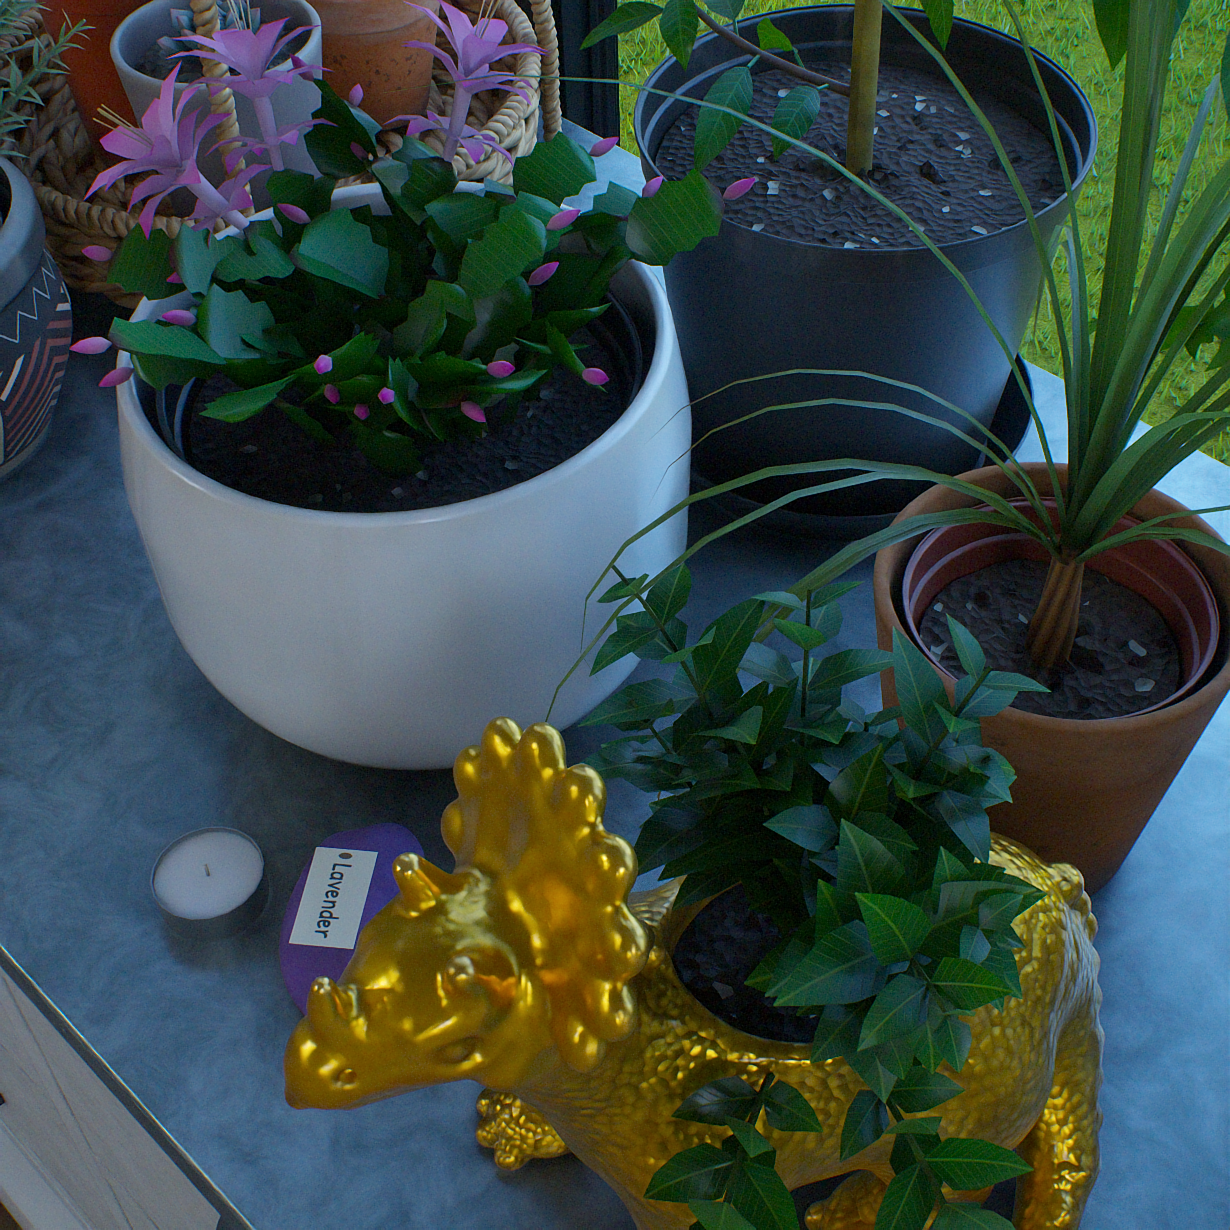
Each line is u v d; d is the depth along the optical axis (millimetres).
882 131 682
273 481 564
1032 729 497
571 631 558
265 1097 549
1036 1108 460
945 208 643
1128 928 585
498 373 489
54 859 614
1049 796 523
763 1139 401
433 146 888
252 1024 567
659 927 442
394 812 624
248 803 629
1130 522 562
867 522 686
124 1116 816
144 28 788
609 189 581
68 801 631
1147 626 558
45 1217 1305
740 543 714
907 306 614
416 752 579
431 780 634
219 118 536
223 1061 558
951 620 404
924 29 704
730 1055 426
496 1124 528
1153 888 595
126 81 754
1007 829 544
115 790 634
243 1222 523
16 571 712
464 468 569
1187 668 543
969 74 703
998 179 660
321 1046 382
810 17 706
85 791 634
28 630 690
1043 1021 454
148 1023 568
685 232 553
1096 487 486
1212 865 601
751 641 448
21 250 690
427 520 509
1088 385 470
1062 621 535
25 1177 1321
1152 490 559
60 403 785
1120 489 507
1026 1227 496
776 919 453
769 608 439
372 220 586
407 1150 536
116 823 624
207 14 693
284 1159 535
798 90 629
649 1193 403
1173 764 528
